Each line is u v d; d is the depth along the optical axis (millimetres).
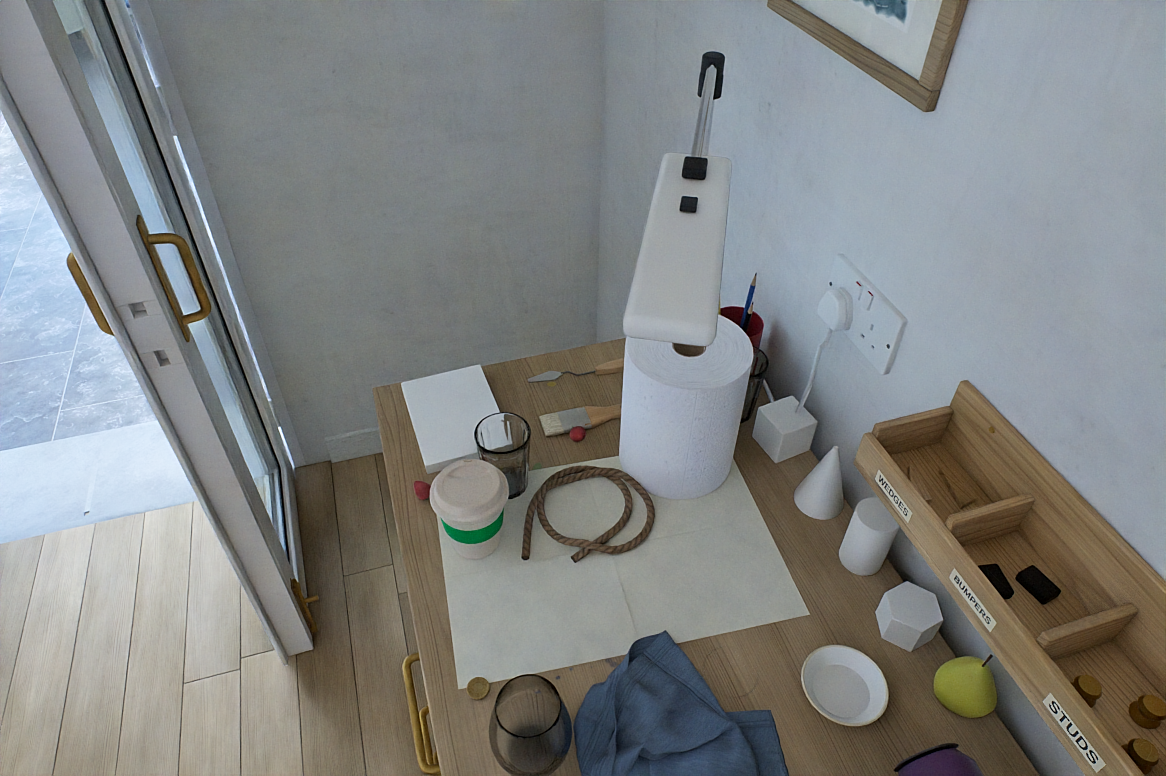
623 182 1761
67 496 2145
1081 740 615
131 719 1700
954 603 921
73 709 1715
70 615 1884
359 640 1846
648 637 910
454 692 865
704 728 812
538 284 2074
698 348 1004
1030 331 730
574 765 808
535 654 898
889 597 905
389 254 1880
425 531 1024
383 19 1532
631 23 1523
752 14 1088
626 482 1087
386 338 2039
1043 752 825
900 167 859
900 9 797
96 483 2180
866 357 980
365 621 1882
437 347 2109
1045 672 639
